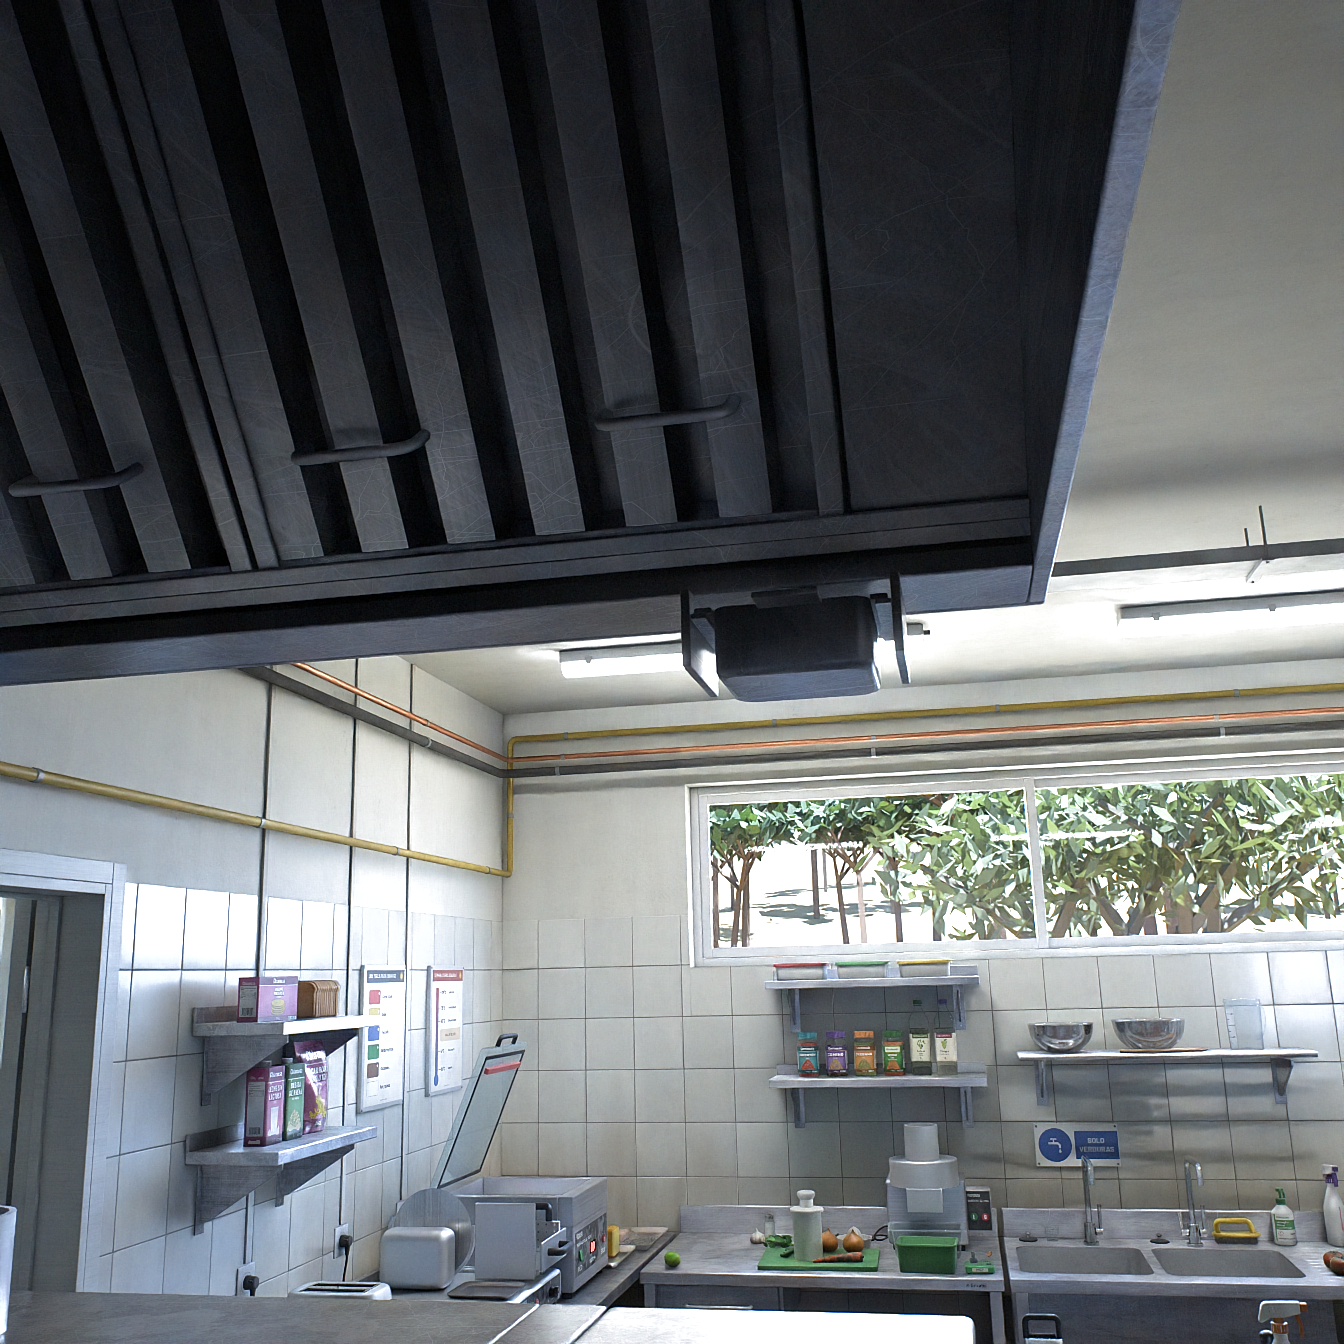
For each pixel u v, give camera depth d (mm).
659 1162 5189
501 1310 835
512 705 5554
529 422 824
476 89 745
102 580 919
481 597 867
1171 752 5126
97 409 866
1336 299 2318
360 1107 4096
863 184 736
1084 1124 4885
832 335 945
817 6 702
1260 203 2019
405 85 755
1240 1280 4090
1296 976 4856
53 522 908
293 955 3782
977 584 828
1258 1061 4820
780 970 5067
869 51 707
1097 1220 4782
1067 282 519
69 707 2894
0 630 1040
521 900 5547
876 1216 4943
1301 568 3423
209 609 1004
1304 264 2199
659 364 802
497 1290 3716
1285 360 2549
